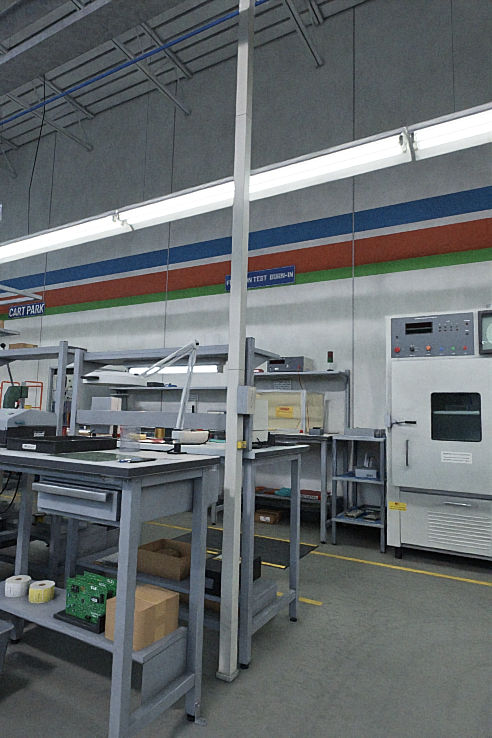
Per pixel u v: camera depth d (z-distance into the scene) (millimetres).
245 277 2036
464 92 4388
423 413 3424
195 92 6072
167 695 1464
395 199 4605
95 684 1782
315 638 2204
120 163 6636
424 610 2565
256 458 1979
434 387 3406
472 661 2034
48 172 7450
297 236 5100
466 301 4183
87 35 2836
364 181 4786
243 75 2115
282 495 4376
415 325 3570
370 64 4892
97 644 1521
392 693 1779
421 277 4401
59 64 3080
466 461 3250
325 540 3869
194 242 5810
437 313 3506
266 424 2284
